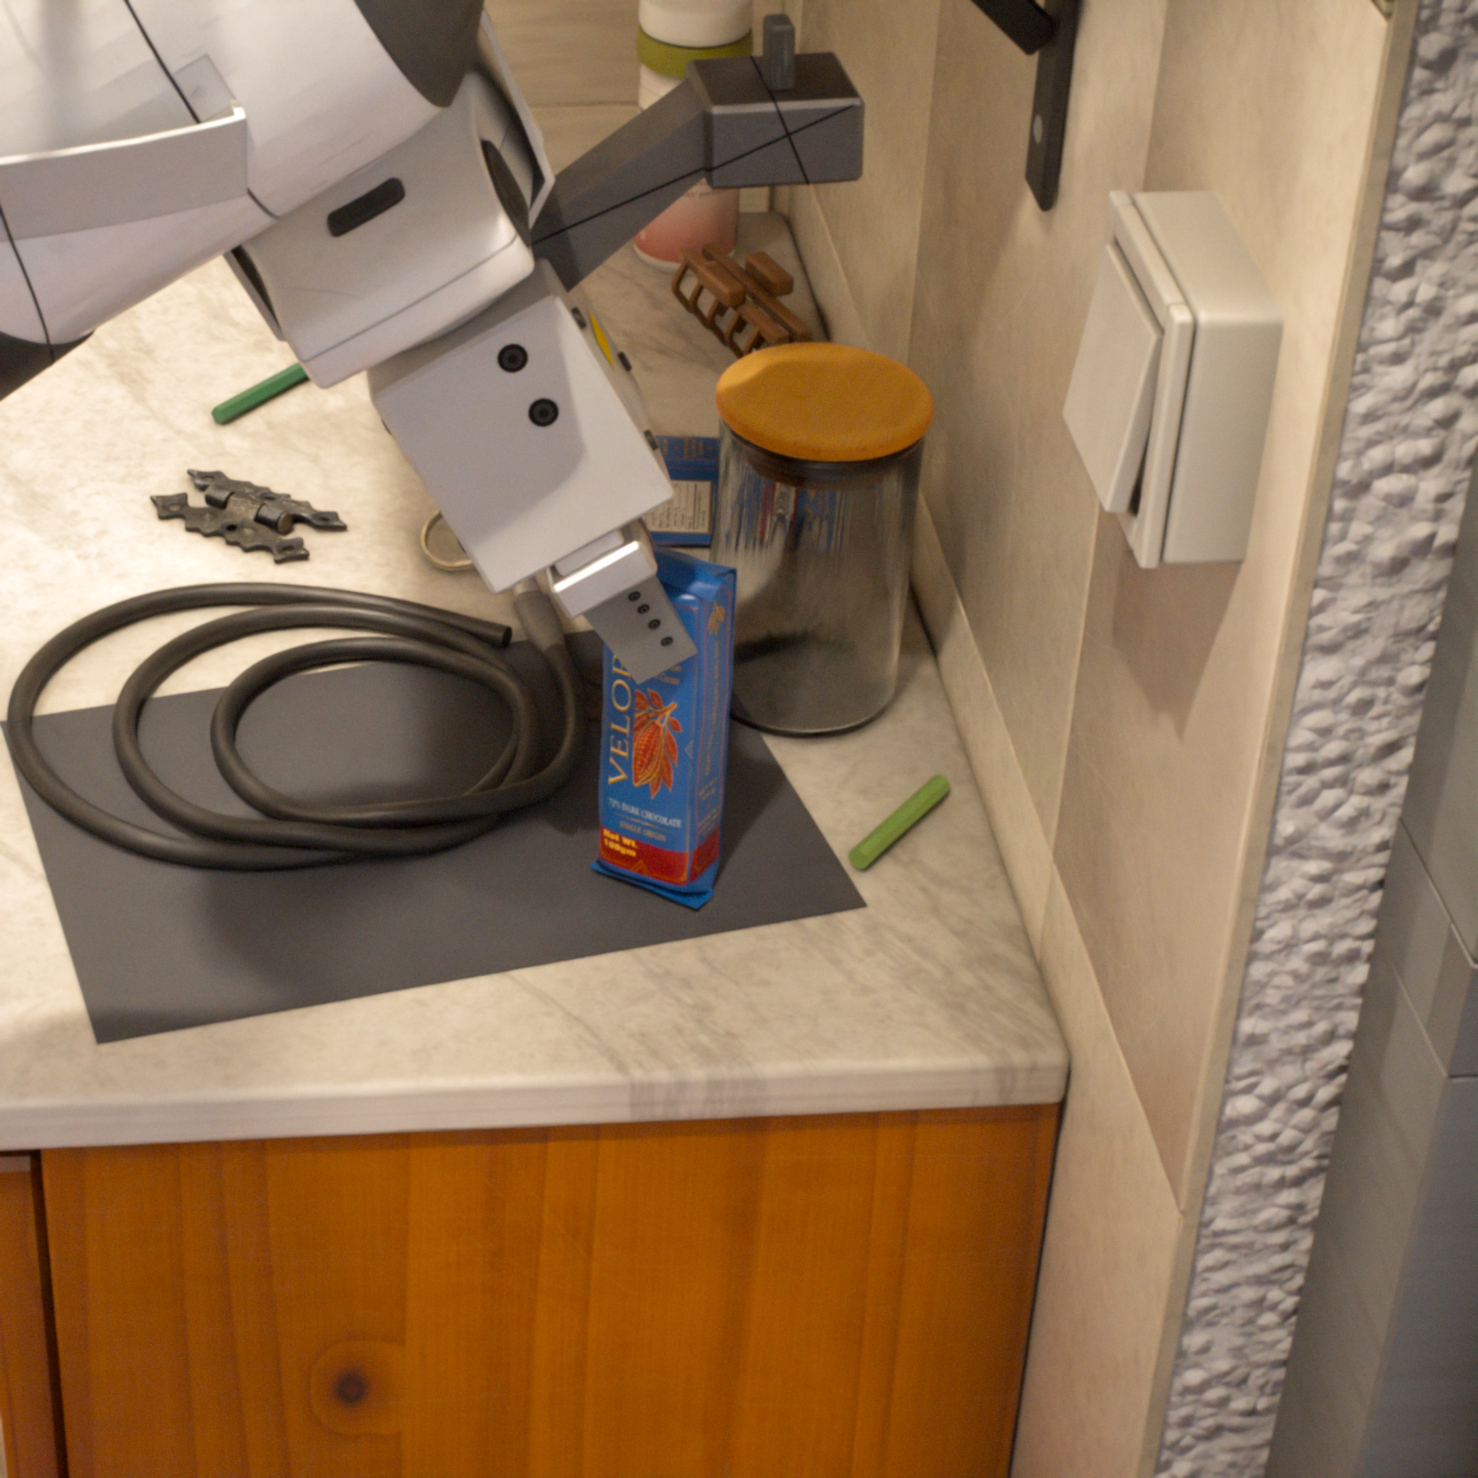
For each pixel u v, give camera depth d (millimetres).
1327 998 821
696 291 1298
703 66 905
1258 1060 832
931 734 1087
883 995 978
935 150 1107
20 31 742
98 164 739
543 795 1044
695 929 1001
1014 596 1016
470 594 1154
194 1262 981
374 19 739
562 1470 1044
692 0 1294
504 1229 983
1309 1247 872
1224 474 766
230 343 1301
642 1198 980
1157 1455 913
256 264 850
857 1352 1024
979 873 1026
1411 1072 784
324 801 1053
